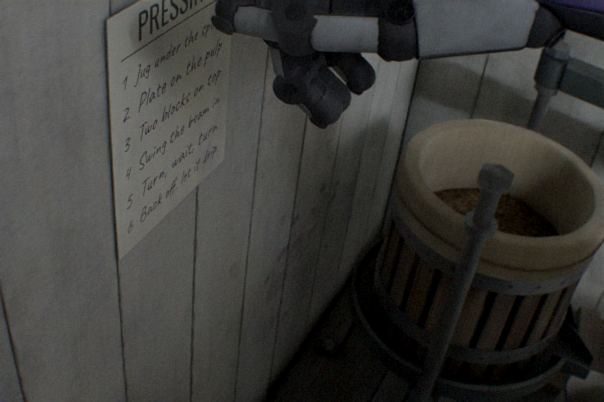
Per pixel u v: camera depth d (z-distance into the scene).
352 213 1.354
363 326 1.093
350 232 1.394
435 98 1.428
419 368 1.035
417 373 1.034
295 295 1.204
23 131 0.466
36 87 0.462
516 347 1.022
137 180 0.617
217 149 0.737
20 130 0.463
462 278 0.877
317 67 0.547
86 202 0.564
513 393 1.034
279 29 0.440
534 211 1.153
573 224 1.071
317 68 0.547
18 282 0.517
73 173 0.535
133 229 0.641
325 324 1.400
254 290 1.009
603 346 1.395
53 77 0.474
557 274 0.938
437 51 0.439
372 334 1.078
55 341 0.591
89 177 0.556
